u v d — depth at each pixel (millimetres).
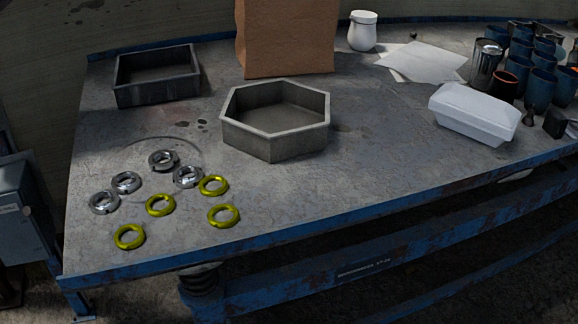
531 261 1599
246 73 1065
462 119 853
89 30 1175
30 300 1342
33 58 1139
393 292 1494
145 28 1252
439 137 886
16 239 890
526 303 1423
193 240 628
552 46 1181
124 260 586
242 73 1110
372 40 1236
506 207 1081
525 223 1790
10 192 820
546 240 1472
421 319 1394
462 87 889
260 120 904
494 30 1276
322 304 1449
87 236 618
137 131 870
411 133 894
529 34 1257
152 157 770
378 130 898
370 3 1506
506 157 835
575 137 911
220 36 1314
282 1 965
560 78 999
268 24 995
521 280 1519
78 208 669
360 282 1532
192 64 1075
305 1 980
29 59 1134
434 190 713
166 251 607
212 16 1319
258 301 880
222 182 732
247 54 1036
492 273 1372
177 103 971
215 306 811
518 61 1062
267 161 789
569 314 1358
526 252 1425
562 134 902
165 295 1445
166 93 963
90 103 972
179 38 1264
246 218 672
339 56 1227
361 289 1505
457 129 897
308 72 1113
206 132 872
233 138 813
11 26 1042
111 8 1166
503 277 1537
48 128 1301
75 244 602
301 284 901
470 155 835
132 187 708
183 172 755
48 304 1343
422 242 995
